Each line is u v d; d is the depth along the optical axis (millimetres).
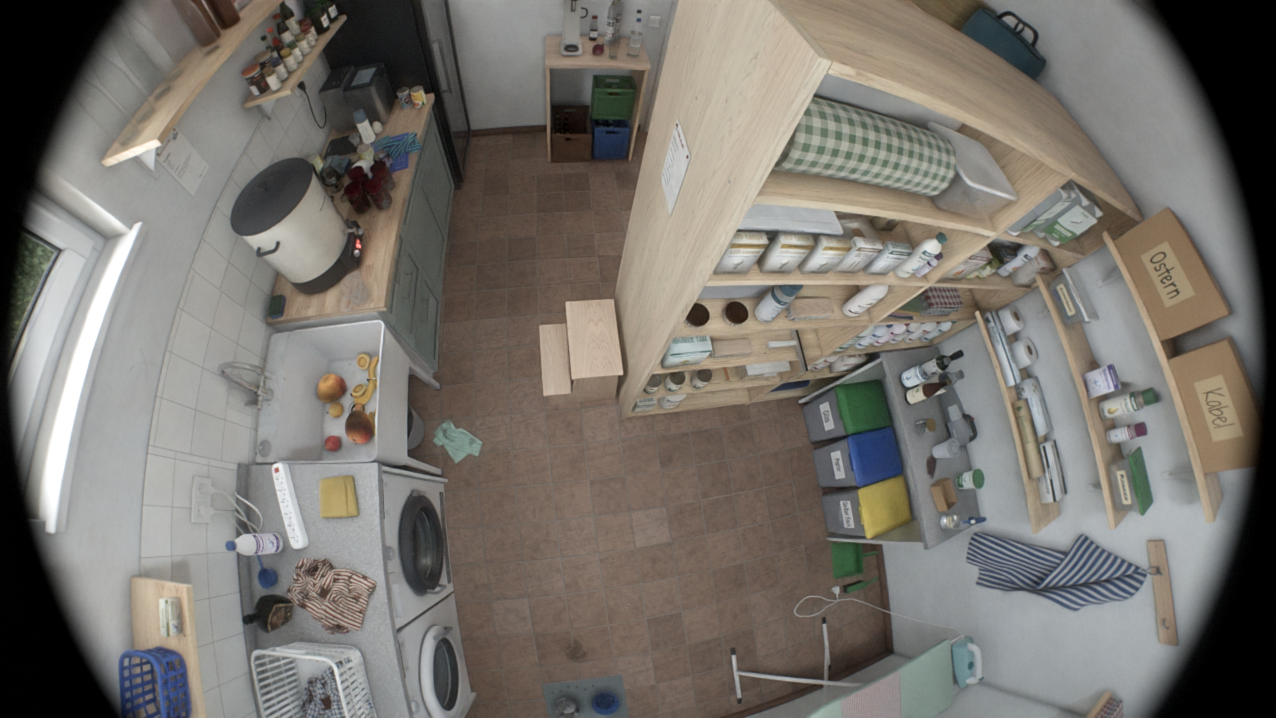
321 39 1103
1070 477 987
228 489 919
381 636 956
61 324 413
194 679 433
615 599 1913
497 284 2445
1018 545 1157
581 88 2657
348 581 976
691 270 887
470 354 2262
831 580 2091
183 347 781
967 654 1140
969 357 1531
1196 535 489
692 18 667
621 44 2228
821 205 632
